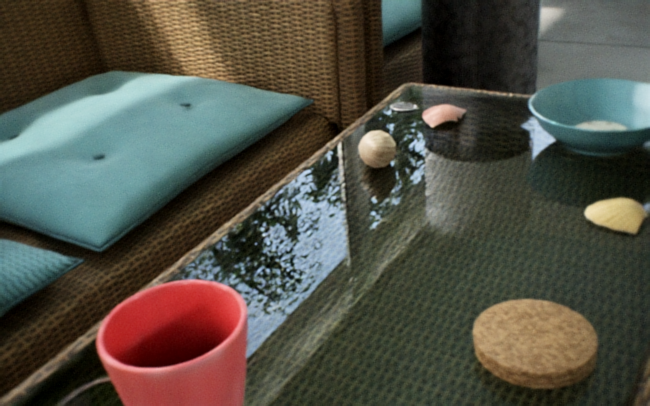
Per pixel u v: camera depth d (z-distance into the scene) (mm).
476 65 1608
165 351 630
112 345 581
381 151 950
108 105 1433
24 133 1387
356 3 1443
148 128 1332
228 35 1588
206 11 1592
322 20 1455
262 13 1520
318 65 1503
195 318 626
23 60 1644
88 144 1311
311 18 1466
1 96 1605
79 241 1119
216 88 1498
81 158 1281
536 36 1619
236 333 553
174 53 1688
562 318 658
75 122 1373
